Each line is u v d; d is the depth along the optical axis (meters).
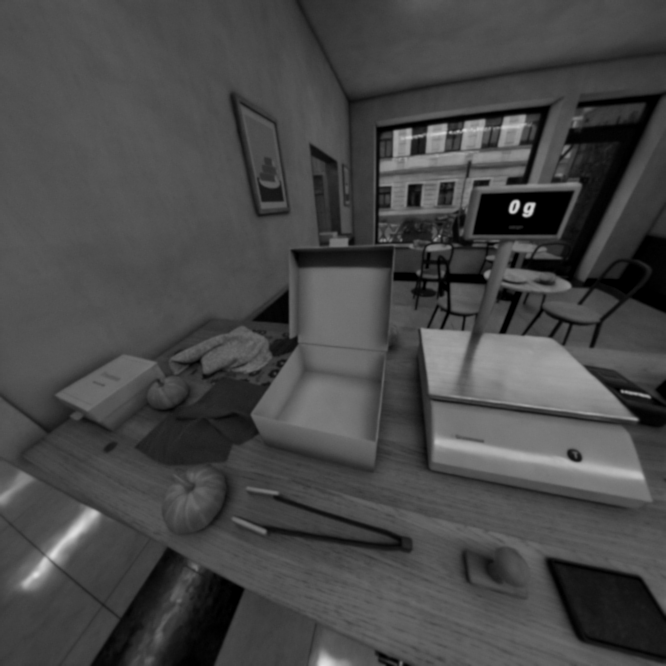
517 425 0.315
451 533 0.270
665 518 0.251
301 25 1.417
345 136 2.856
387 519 0.291
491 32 1.693
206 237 0.867
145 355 0.672
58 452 0.409
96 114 0.489
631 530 0.247
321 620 0.215
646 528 0.246
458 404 0.353
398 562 0.251
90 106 0.475
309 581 0.242
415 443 0.385
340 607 0.222
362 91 2.617
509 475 0.289
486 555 0.247
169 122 0.663
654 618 0.183
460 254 3.570
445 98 2.593
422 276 2.615
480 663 0.182
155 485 0.348
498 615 0.206
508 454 0.300
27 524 0.995
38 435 0.437
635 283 2.820
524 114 2.659
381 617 0.214
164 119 0.647
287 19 1.242
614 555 0.231
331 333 0.502
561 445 0.290
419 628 0.205
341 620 0.214
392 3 1.399
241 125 0.952
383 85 2.503
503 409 0.335
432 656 0.189
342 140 2.726
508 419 0.321
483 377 0.375
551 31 1.674
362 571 0.247
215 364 0.580
